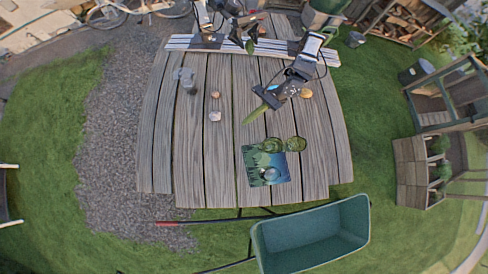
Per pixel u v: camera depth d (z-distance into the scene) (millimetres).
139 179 933
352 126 1658
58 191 1126
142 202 1254
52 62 1677
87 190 1206
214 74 878
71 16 1604
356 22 2224
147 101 1109
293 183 725
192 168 715
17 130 1243
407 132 1705
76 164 1278
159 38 1879
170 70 1207
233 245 1187
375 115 1733
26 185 1025
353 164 1522
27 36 1377
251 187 707
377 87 1881
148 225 1179
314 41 515
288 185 721
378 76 1954
